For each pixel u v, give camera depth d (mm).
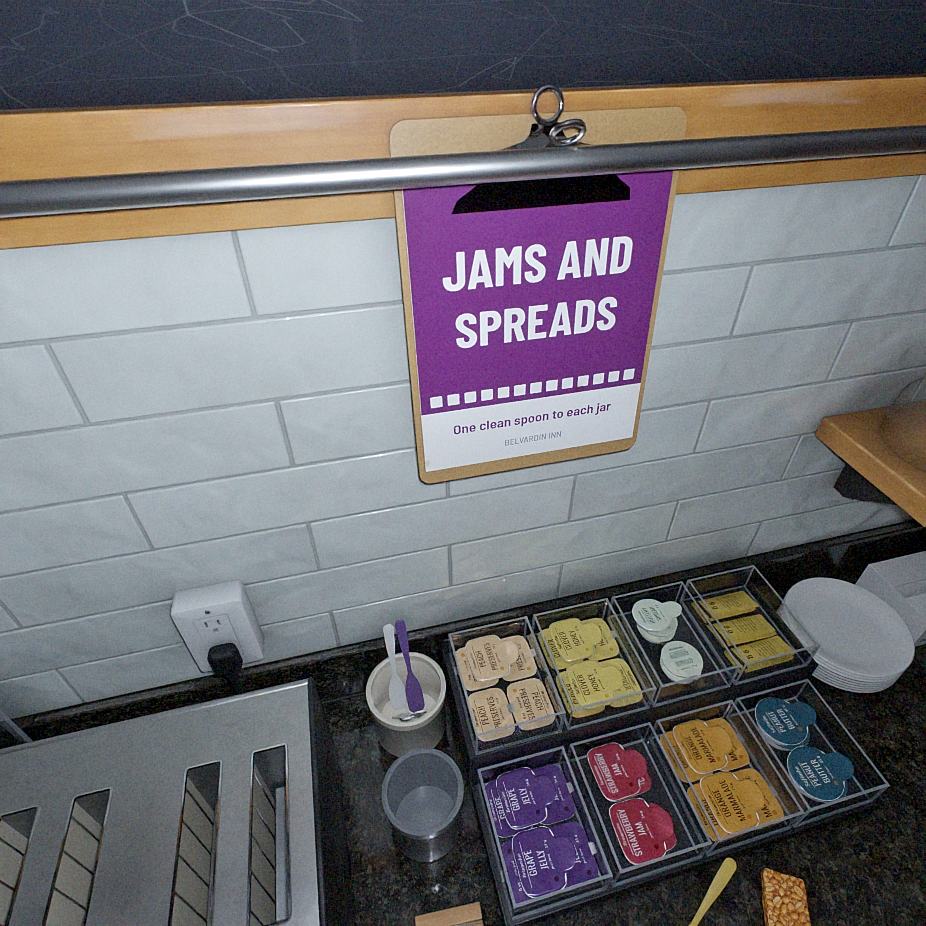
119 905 466
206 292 444
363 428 558
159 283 431
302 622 714
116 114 354
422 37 386
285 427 537
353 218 426
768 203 519
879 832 687
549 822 667
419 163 371
